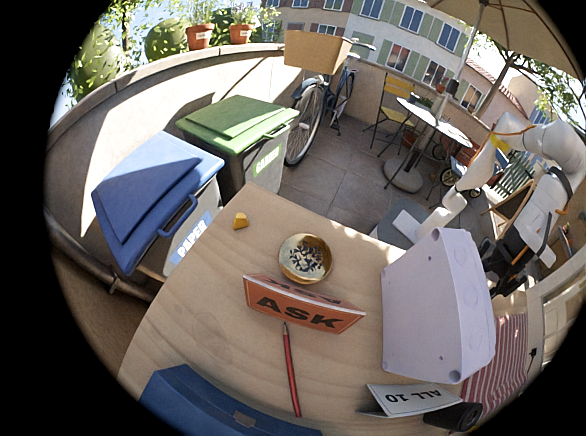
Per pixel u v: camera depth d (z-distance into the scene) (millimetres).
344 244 282
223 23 1193
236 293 187
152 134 443
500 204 1355
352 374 136
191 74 491
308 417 78
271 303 160
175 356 87
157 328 101
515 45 563
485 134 1779
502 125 291
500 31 603
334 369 140
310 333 174
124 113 271
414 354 111
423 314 131
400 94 1717
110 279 211
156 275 264
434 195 1659
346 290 227
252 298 164
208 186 417
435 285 132
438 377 65
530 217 126
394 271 218
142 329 85
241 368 115
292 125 1827
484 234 1428
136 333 73
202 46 476
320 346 163
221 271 201
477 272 119
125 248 177
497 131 318
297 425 64
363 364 148
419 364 95
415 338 123
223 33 1286
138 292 357
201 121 517
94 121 150
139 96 306
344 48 748
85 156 146
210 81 616
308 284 223
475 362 52
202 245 216
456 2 707
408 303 162
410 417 66
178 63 383
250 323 164
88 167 169
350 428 64
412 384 118
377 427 61
